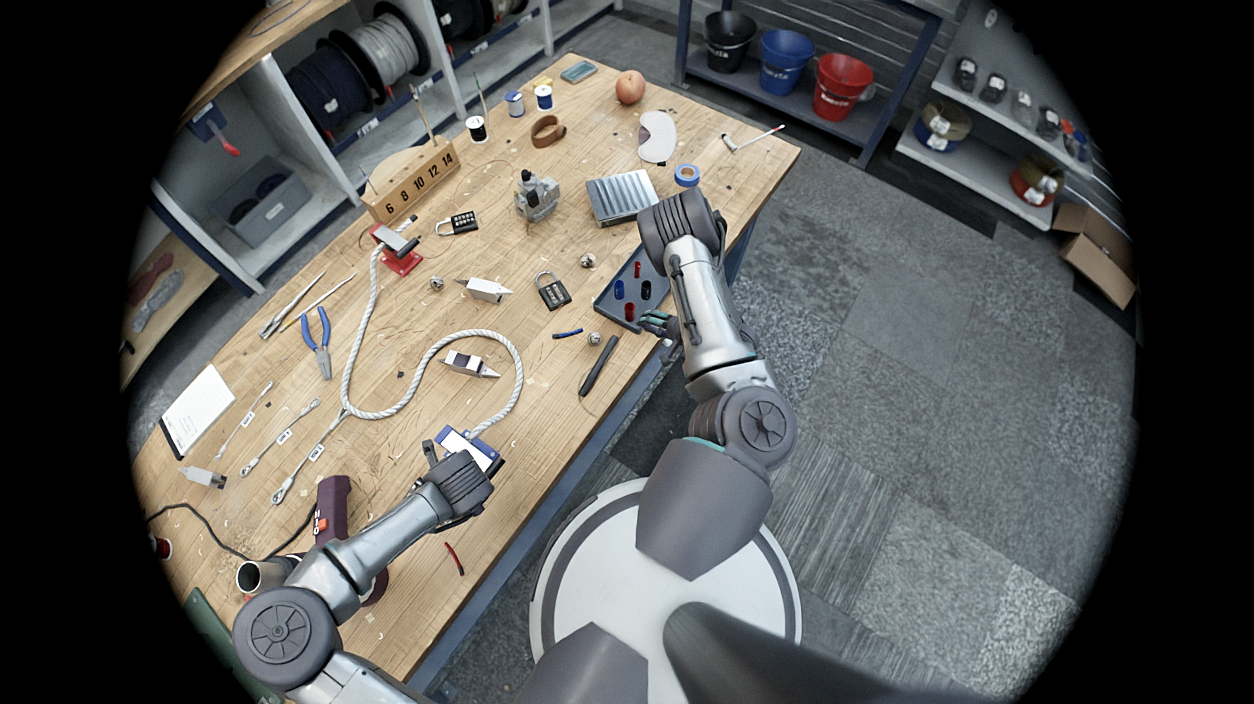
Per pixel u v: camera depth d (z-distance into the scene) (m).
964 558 1.484
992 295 1.969
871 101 2.395
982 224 2.159
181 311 1.678
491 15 2.278
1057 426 1.693
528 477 0.745
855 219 2.144
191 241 1.560
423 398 0.802
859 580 1.463
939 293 1.966
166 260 1.759
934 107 2.089
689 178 1.012
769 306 1.923
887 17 2.132
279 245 1.957
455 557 0.685
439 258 0.936
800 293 1.953
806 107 2.346
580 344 0.851
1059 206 2.253
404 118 2.331
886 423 1.703
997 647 1.346
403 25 1.982
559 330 0.864
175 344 1.827
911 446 1.663
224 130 1.900
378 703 0.309
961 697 0.061
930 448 1.660
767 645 0.144
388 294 0.897
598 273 0.921
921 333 1.875
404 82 2.454
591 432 0.792
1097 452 1.639
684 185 1.022
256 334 0.857
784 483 1.606
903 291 1.967
